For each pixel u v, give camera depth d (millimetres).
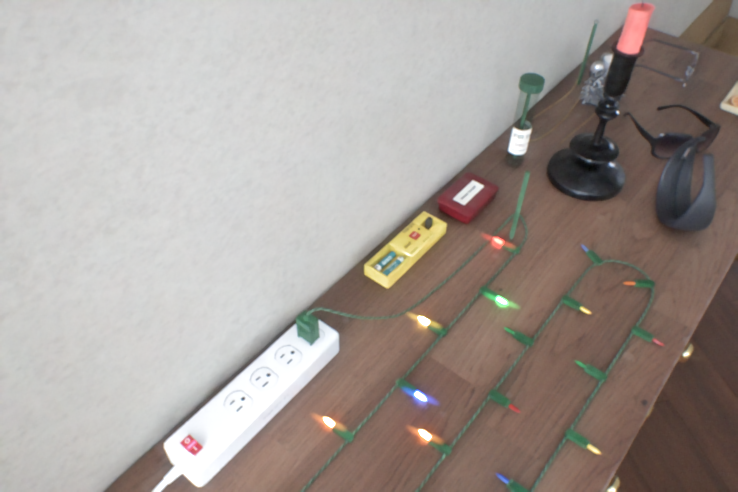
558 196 1070
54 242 507
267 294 802
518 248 976
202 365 761
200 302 698
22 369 543
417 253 951
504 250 982
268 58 601
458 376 826
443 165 1050
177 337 695
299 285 856
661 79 1327
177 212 602
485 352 852
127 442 714
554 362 843
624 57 924
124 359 642
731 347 1829
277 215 737
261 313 812
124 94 493
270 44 595
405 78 820
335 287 926
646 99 1275
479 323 885
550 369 835
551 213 1041
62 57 439
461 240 996
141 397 695
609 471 741
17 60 416
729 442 1627
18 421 567
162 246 608
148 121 524
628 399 806
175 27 501
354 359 842
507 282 938
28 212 475
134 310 619
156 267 615
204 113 570
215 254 679
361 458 747
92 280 558
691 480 1556
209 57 543
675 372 1769
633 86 1307
